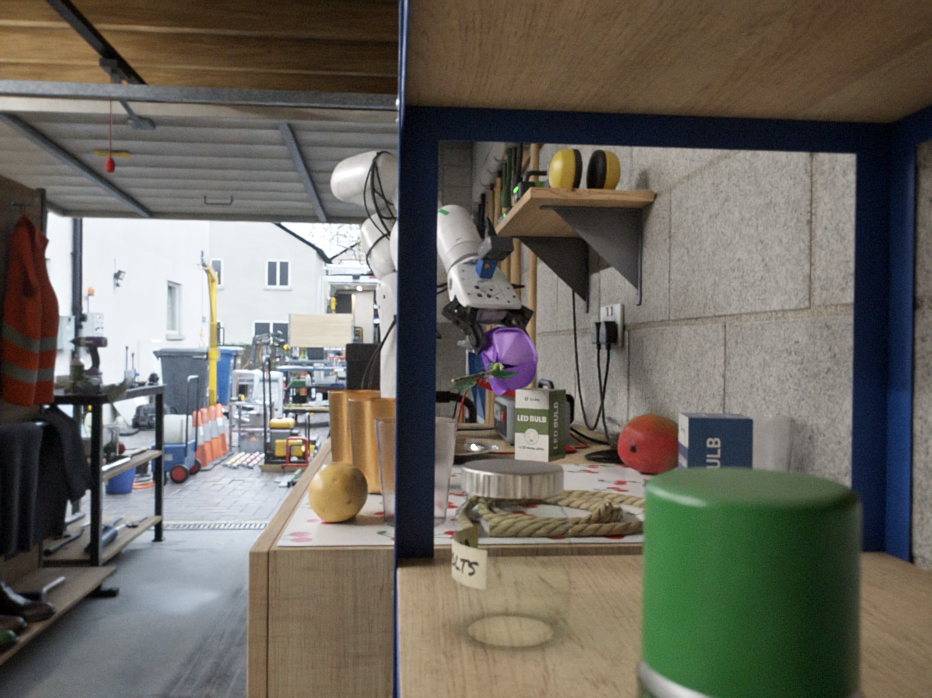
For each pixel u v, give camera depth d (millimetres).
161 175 3928
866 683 439
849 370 796
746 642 173
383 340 1478
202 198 4388
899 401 711
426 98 669
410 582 619
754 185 1009
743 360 1035
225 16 3208
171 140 3348
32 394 3076
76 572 3318
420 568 658
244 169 3789
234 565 3920
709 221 1151
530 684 433
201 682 2558
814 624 173
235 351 14789
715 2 478
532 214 1545
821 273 852
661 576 188
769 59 570
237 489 5988
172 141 3353
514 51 560
